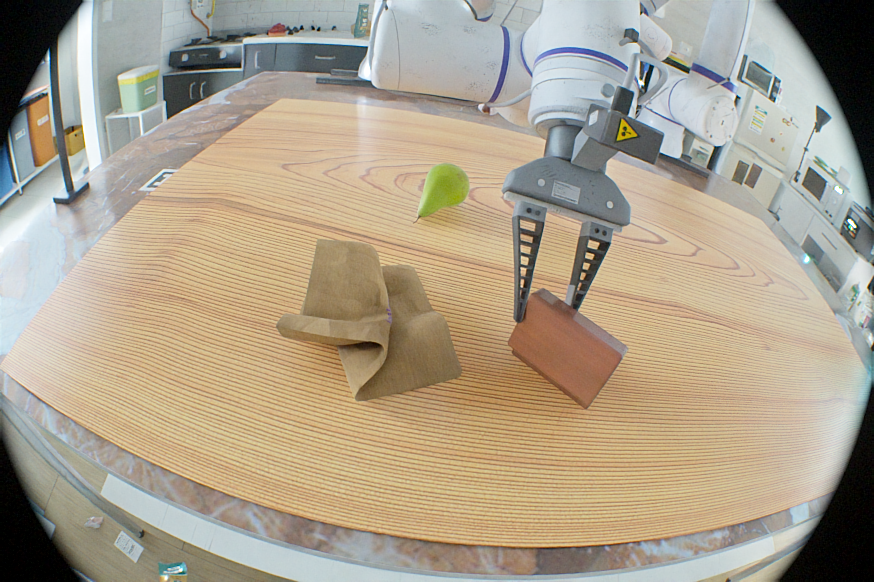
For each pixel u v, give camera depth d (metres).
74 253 0.375
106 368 0.273
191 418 0.265
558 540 0.240
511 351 0.377
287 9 2.056
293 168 0.598
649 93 0.286
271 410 0.289
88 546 0.628
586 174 0.305
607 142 0.216
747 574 0.714
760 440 0.317
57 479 0.728
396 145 0.724
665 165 1.060
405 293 0.411
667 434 0.321
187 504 0.215
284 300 0.380
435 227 0.521
